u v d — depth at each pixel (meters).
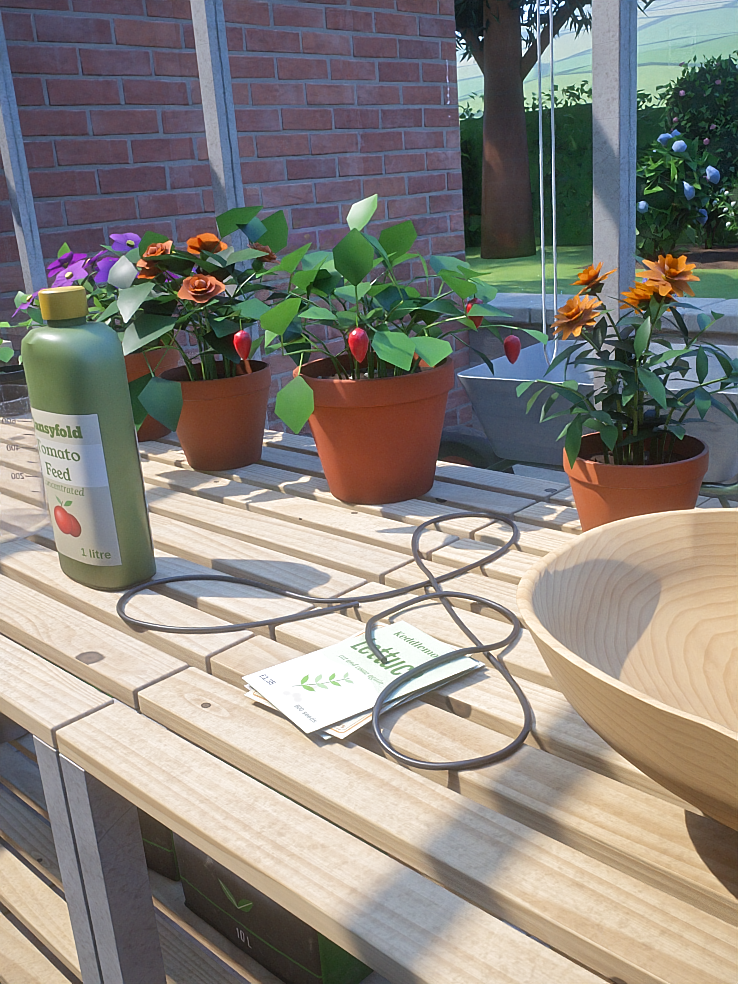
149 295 1.081
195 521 0.958
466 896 0.445
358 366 0.969
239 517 0.948
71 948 1.060
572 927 0.404
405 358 0.842
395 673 0.603
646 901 0.415
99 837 0.588
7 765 1.420
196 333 1.100
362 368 1.026
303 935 0.931
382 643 0.644
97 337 0.744
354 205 0.907
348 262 0.830
